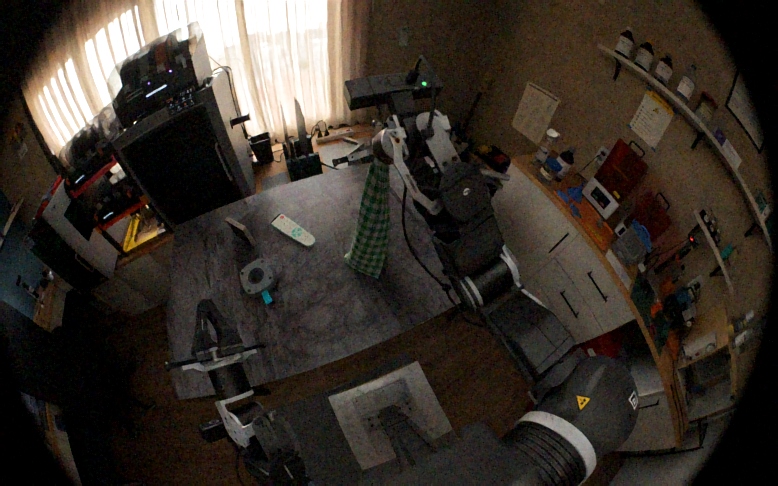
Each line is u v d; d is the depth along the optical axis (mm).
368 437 581
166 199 729
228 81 761
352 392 680
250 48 744
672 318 442
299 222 777
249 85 951
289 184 894
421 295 645
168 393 798
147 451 436
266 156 1183
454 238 254
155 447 496
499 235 243
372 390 690
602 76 659
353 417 624
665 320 472
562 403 115
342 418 618
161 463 433
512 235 1270
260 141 1076
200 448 645
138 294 934
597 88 735
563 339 163
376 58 1187
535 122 1293
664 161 497
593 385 108
